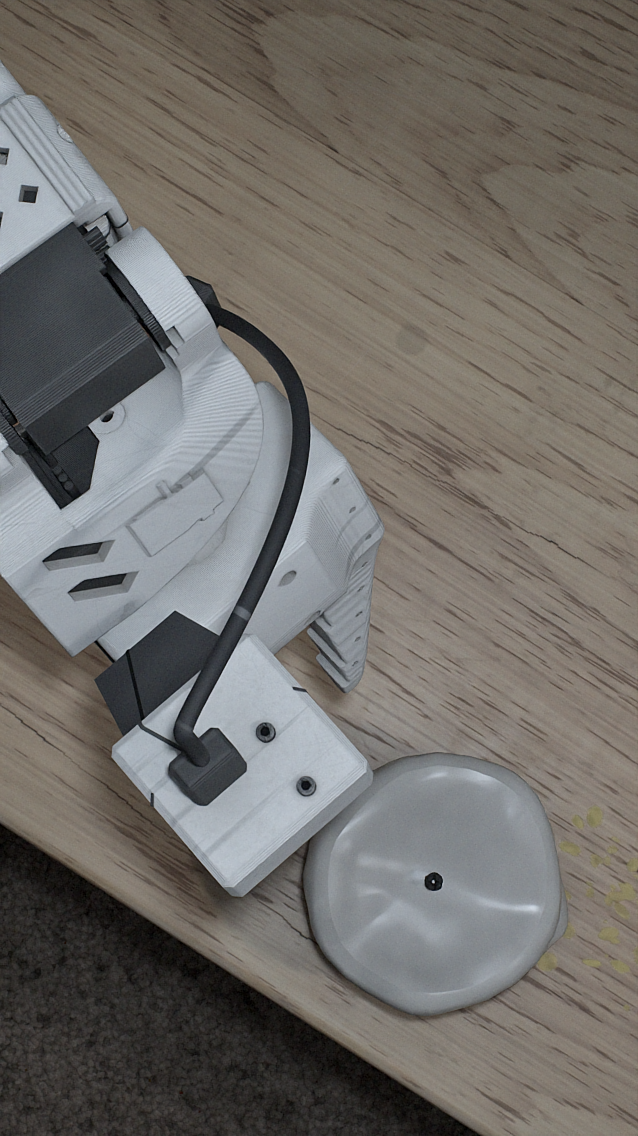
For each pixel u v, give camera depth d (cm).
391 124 81.4
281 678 49.3
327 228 81.1
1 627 80.0
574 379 80.4
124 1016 152.8
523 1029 78.3
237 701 49.3
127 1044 152.6
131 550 52.5
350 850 72.0
